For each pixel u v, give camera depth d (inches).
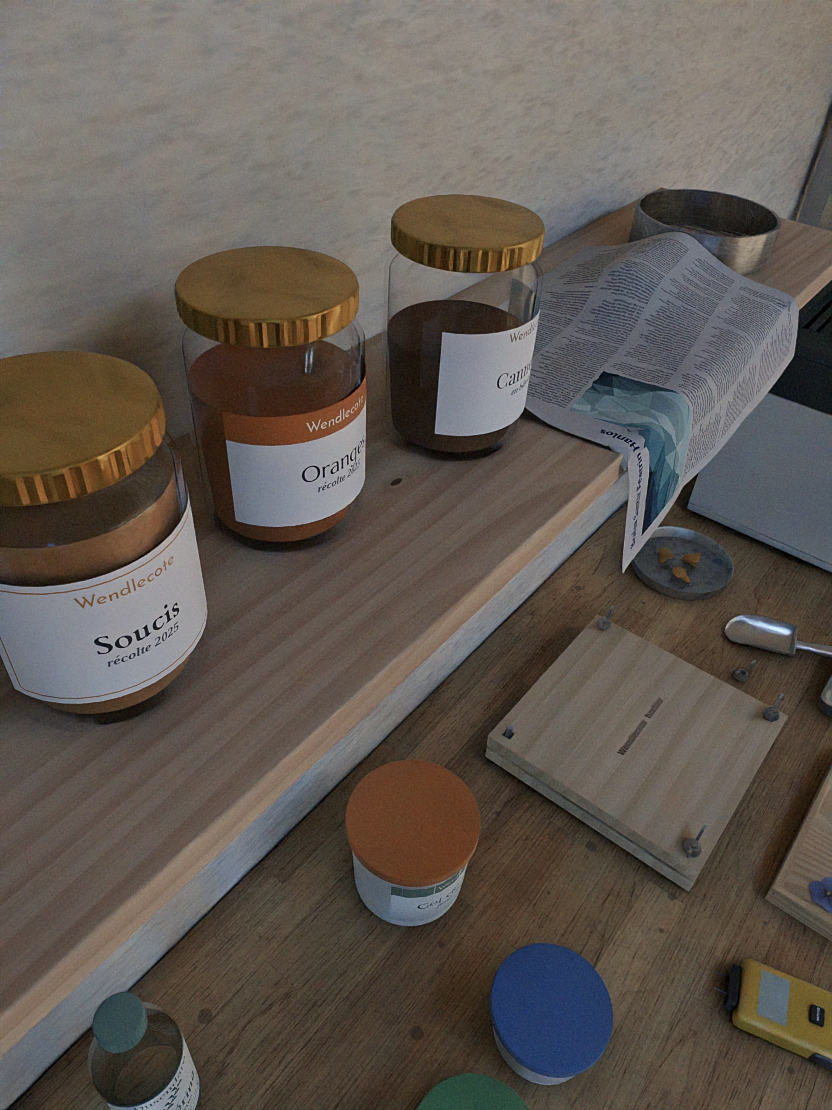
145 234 16.93
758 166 45.48
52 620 11.61
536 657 43.61
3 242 14.72
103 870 11.78
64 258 15.77
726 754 37.17
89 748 13.31
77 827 12.26
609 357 24.00
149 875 11.75
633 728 38.05
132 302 17.42
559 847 35.46
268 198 19.07
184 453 19.58
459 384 18.09
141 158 16.11
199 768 13.11
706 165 39.40
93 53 14.49
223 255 15.50
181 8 15.39
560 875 34.51
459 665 43.33
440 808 31.71
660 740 37.61
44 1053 28.01
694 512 53.63
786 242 31.67
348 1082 28.52
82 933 11.11
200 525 17.61
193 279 14.64
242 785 12.91
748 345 25.18
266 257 15.51
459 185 24.64
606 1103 28.35
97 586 11.47
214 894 32.75
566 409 21.73
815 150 52.93
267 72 17.52
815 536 48.39
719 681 40.40
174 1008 30.07
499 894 33.79
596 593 47.50
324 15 18.02
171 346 18.76
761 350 25.93
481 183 25.49
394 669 15.08
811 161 53.33
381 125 20.92
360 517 18.03
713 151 39.31
